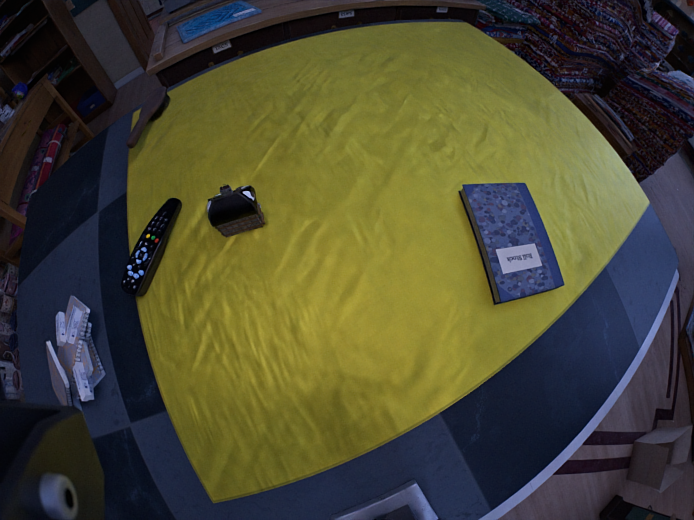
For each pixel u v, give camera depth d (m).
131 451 0.292
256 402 0.336
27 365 0.317
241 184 0.455
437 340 0.365
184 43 0.592
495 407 0.329
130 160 0.497
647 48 0.788
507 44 1.029
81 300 0.380
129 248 0.416
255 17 0.628
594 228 0.429
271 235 0.420
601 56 0.889
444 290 0.389
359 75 0.568
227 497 0.281
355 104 0.525
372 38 0.653
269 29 0.665
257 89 0.556
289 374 0.351
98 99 1.598
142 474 0.279
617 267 0.400
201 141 0.499
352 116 0.511
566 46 0.848
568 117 0.559
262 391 0.342
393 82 0.558
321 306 0.383
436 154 0.477
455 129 0.503
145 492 0.266
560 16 0.746
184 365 0.350
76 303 0.335
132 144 0.457
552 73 1.058
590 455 0.806
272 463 0.306
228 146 0.489
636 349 0.337
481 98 0.551
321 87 0.550
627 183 0.485
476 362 0.353
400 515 0.248
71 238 0.430
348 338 0.368
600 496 0.687
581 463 0.799
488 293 0.387
